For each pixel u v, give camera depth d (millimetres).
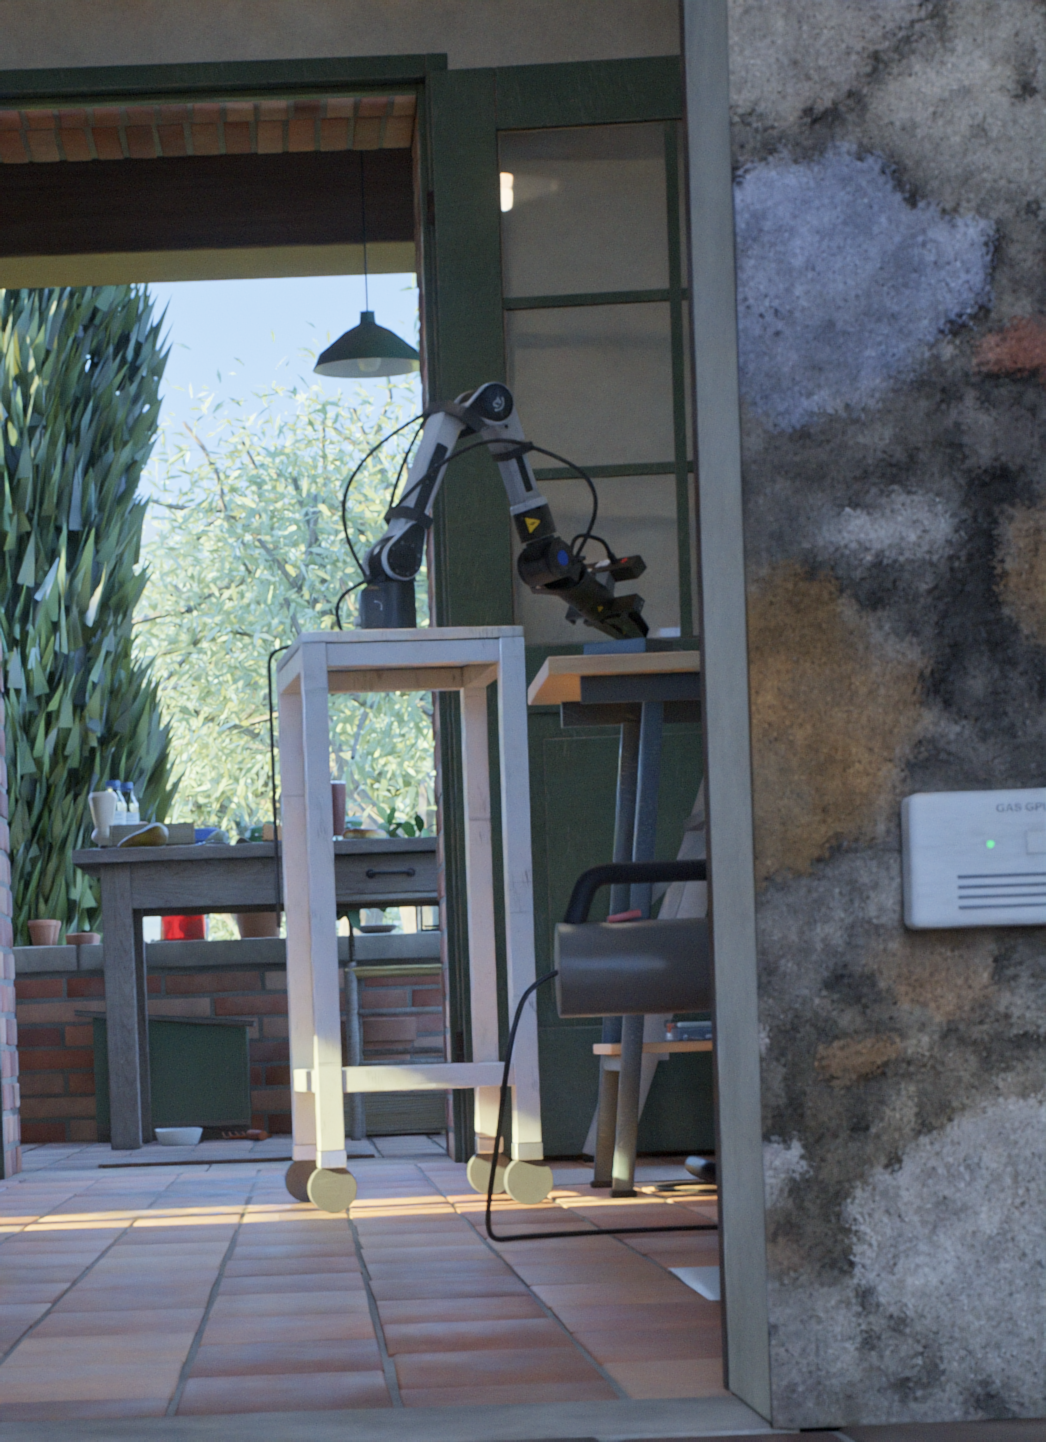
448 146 7324
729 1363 2548
